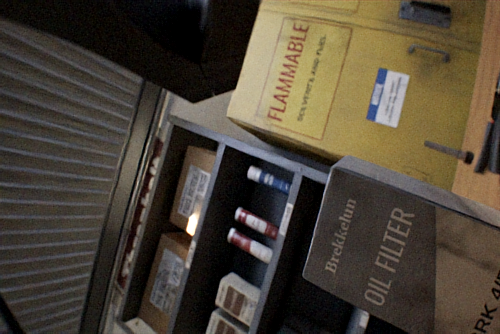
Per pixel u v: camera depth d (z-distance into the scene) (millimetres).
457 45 855
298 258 1486
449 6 879
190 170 1389
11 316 2867
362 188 289
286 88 1094
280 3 1148
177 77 90
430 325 265
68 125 4426
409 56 922
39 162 4123
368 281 293
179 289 1255
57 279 4894
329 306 1393
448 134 847
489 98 590
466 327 248
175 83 93
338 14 1037
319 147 1017
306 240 1480
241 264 1614
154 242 1476
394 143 914
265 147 1683
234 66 93
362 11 1005
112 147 5361
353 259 299
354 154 964
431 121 873
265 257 1169
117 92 5136
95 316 2082
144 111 2094
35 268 4432
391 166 910
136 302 1461
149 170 2027
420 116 889
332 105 1013
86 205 5105
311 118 1040
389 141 922
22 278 4240
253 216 1239
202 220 1246
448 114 853
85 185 5017
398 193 272
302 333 1203
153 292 1401
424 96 890
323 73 1040
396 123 918
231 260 1643
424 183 349
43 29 59
